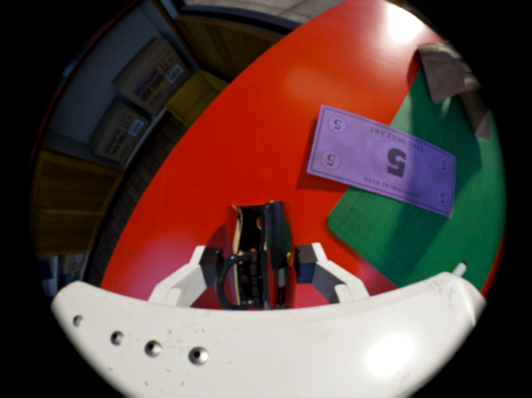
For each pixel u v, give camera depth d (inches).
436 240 4.64
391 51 5.40
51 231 26.24
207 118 6.24
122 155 41.68
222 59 33.01
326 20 5.97
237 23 20.60
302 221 5.46
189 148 6.24
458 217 4.51
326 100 5.65
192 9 21.01
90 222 40.78
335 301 2.52
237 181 5.86
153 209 6.28
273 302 3.63
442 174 4.70
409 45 5.26
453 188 4.55
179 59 35.57
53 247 28.08
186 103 44.54
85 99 26.64
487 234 4.04
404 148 5.06
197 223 5.95
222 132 6.09
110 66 26.82
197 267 3.16
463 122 4.61
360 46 5.63
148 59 28.78
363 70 5.54
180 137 47.41
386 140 5.18
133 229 6.38
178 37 29.26
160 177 6.34
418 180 4.90
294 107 5.79
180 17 23.48
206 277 3.39
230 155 5.97
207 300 5.69
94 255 50.60
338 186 5.39
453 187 4.55
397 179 5.04
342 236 5.20
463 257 4.29
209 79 41.82
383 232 5.01
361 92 5.49
